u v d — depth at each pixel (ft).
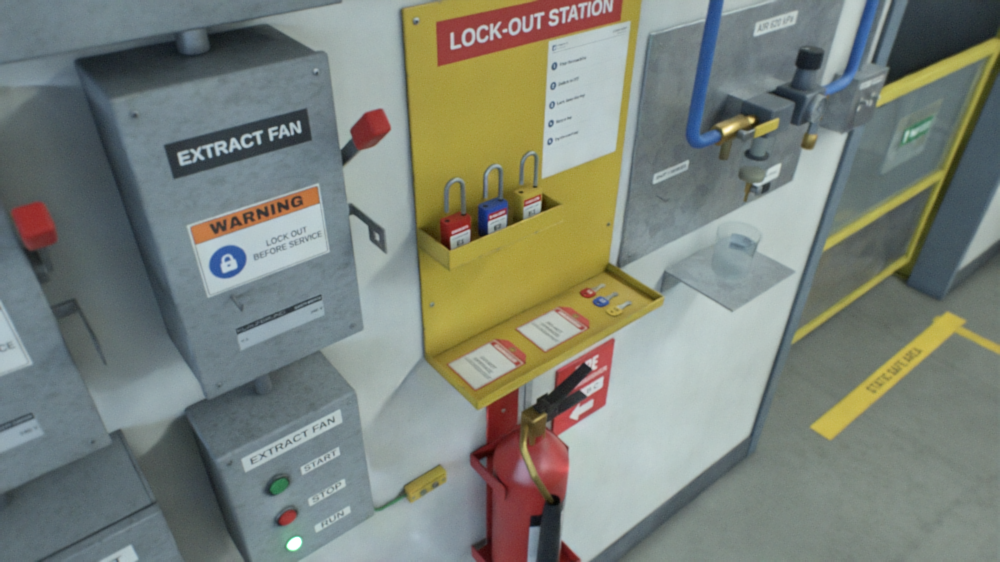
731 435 6.862
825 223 5.719
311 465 2.782
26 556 2.128
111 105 1.672
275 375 2.812
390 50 2.509
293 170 2.055
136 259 2.284
